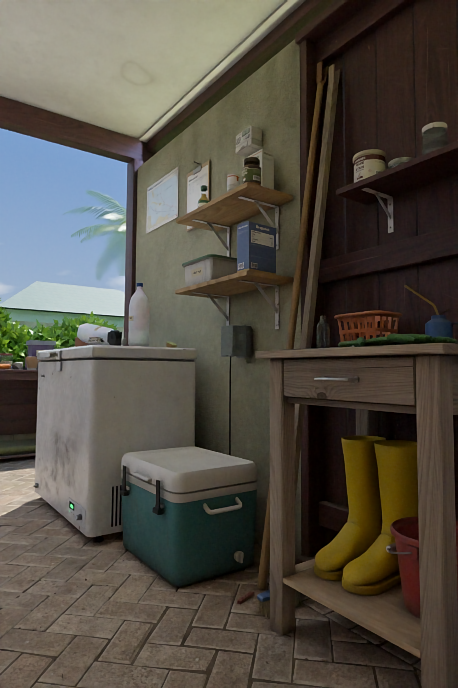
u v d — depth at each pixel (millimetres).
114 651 1246
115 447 2050
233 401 2219
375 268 1645
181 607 1488
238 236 1864
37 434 2711
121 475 1973
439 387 971
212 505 1676
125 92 2737
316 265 1727
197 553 1640
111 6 2090
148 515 1763
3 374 3778
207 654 1235
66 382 2296
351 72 1822
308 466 1803
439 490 959
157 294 2914
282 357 1322
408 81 1612
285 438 1362
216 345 2356
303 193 1883
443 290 1477
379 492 1453
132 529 1883
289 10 2093
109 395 2045
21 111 2840
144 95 2766
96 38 2292
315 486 1817
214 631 1344
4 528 2204
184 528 1611
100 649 1261
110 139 3162
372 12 1702
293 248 1925
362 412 1597
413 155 1584
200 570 1647
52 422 2468
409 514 1333
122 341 2271
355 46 1811
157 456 1949
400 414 1584
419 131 1570
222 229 2339
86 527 1985
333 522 1753
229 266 2102
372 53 1743
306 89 1896
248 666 1188
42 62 2474
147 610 1459
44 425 2595
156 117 3006
